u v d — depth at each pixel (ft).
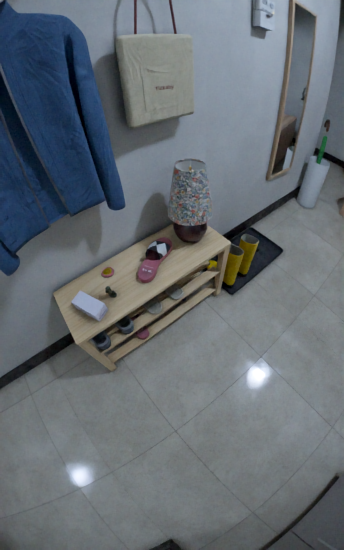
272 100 3.170
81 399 3.332
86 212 2.588
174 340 3.979
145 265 3.050
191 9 1.417
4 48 0.807
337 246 5.167
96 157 1.914
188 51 1.678
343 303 4.111
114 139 2.193
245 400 3.206
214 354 3.762
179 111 2.188
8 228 1.745
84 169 1.910
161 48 1.528
